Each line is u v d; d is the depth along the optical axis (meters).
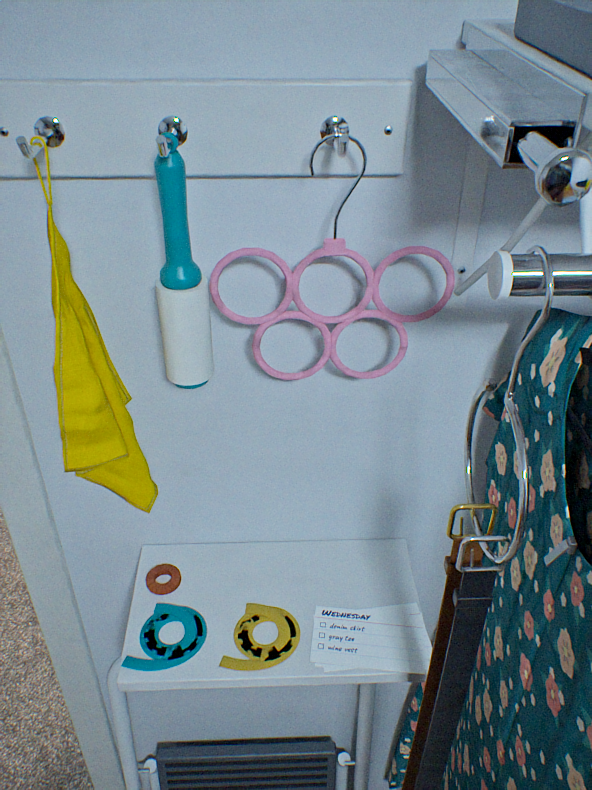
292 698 1.138
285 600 0.841
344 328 0.736
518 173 0.647
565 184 0.326
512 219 0.673
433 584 0.985
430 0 0.562
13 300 0.702
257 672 0.762
